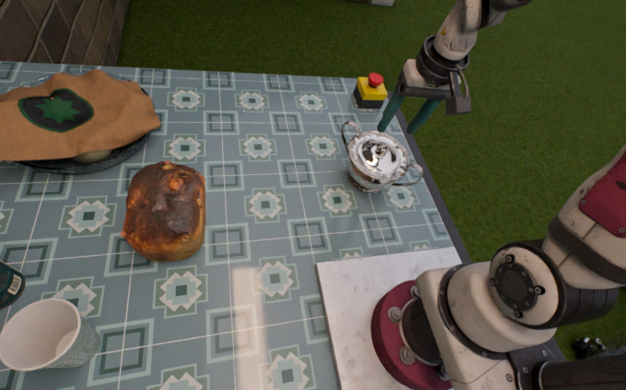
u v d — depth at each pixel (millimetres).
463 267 404
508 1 329
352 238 654
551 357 377
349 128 833
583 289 274
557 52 3439
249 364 494
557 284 274
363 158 668
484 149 2280
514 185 2135
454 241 706
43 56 1186
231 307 534
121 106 634
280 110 818
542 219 2014
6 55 981
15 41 1029
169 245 504
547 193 2158
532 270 288
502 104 2652
